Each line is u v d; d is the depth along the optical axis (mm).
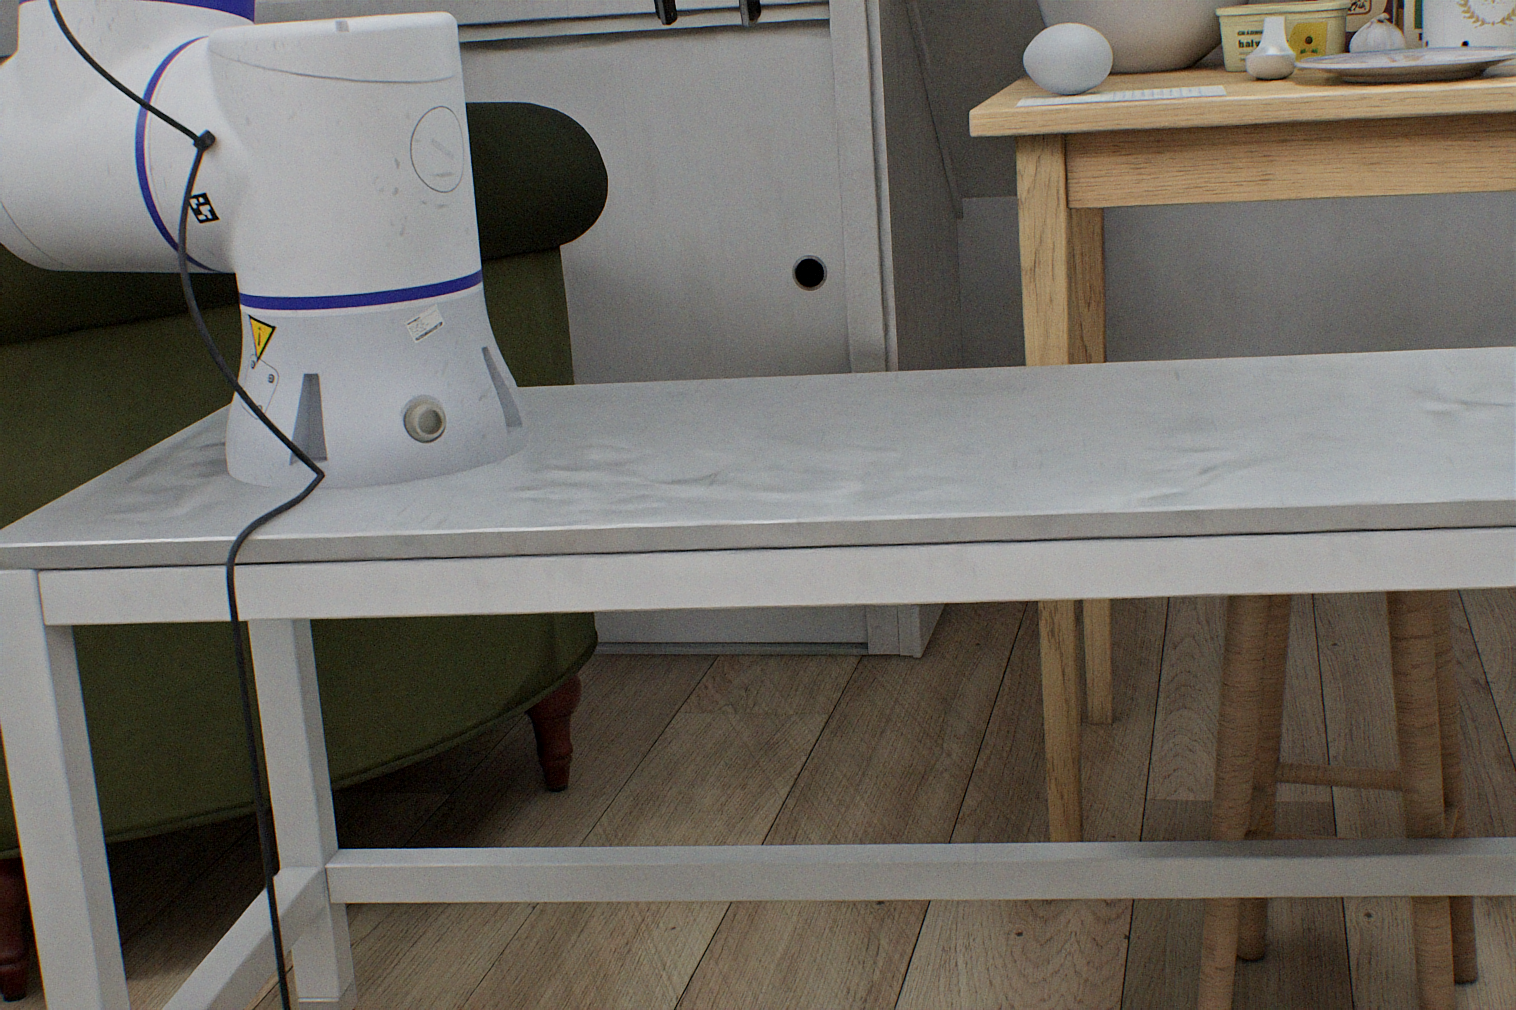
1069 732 2021
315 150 1326
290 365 1364
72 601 1275
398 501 1309
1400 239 3158
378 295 1351
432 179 1360
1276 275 3209
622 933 2059
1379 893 1623
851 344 2720
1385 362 1519
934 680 2717
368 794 2462
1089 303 2402
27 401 1842
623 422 1494
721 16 2666
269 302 1364
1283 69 1965
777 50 2690
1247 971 1897
